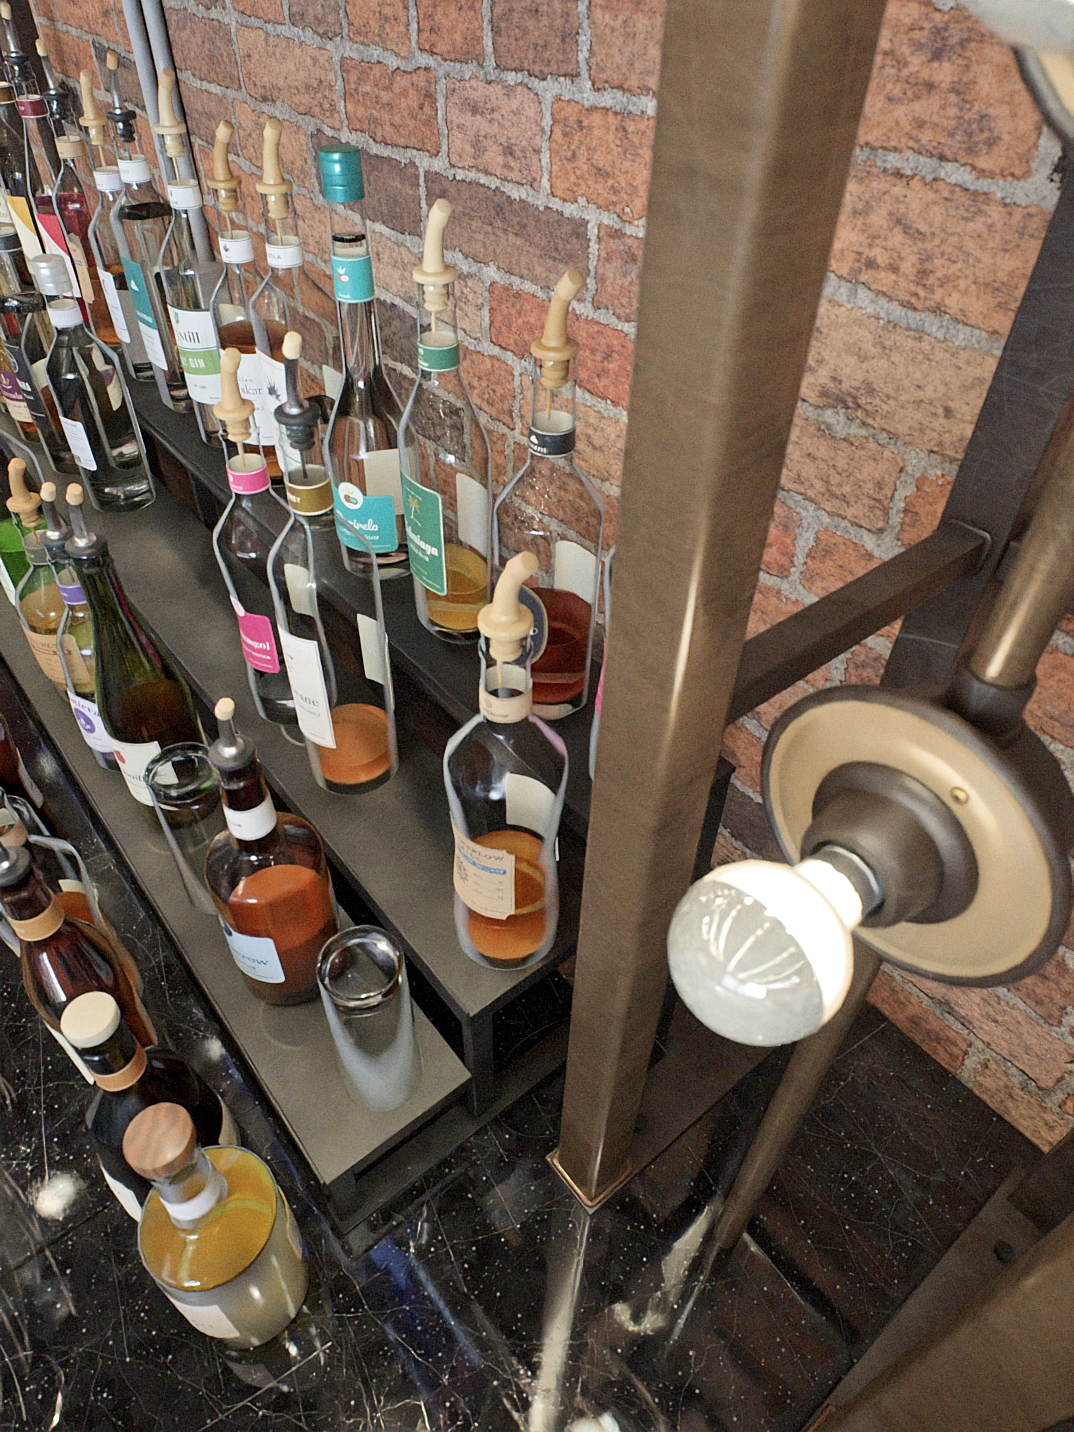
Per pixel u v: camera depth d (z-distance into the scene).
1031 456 0.464
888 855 0.321
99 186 1.063
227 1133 0.686
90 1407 0.626
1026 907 0.315
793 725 0.369
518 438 0.920
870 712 0.335
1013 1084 0.759
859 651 0.691
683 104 0.236
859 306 0.573
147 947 0.889
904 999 0.821
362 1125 0.679
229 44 1.034
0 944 0.889
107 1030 0.553
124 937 0.897
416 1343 0.655
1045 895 0.308
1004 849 0.310
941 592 0.539
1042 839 0.297
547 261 0.777
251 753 0.600
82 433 1.051
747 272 0.246
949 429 0.561
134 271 1.024
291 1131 0.668
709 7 0.219
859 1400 0.514
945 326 0.536
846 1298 0.680
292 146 1.021
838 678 0.719
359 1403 0.629
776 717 0.795
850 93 0.232
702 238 0.249
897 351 0.566
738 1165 0.748
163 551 1.071
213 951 0.784
